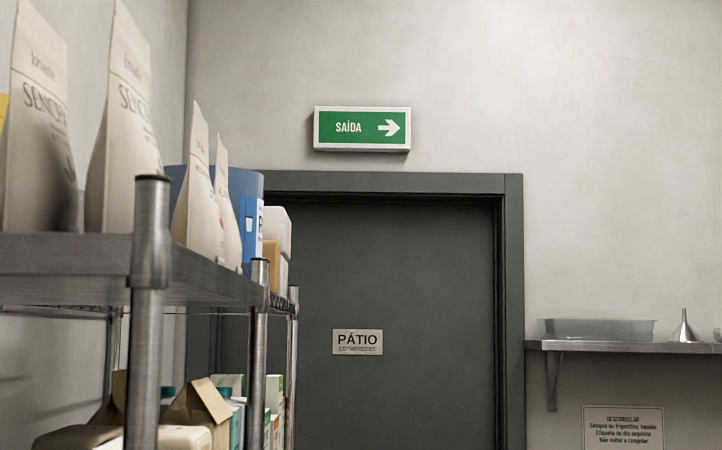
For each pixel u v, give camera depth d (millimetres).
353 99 2998
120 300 1148
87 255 649
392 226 3053
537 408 2865
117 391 1101
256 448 1333
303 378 2989
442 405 2975
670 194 2952
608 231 2937
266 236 1941
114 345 2101
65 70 841
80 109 1891
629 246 2930
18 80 726
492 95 2997
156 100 2585
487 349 2998
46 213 729
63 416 1815
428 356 2996
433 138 2980
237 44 3024
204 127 1141
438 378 2987
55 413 1767
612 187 2956
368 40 3024
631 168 2963
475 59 3014
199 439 956
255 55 3019
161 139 2655
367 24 3031
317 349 3001
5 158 717
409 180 2950
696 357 2884
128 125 730
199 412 1073
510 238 2923
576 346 2601
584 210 2946
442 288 3025
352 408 2975
